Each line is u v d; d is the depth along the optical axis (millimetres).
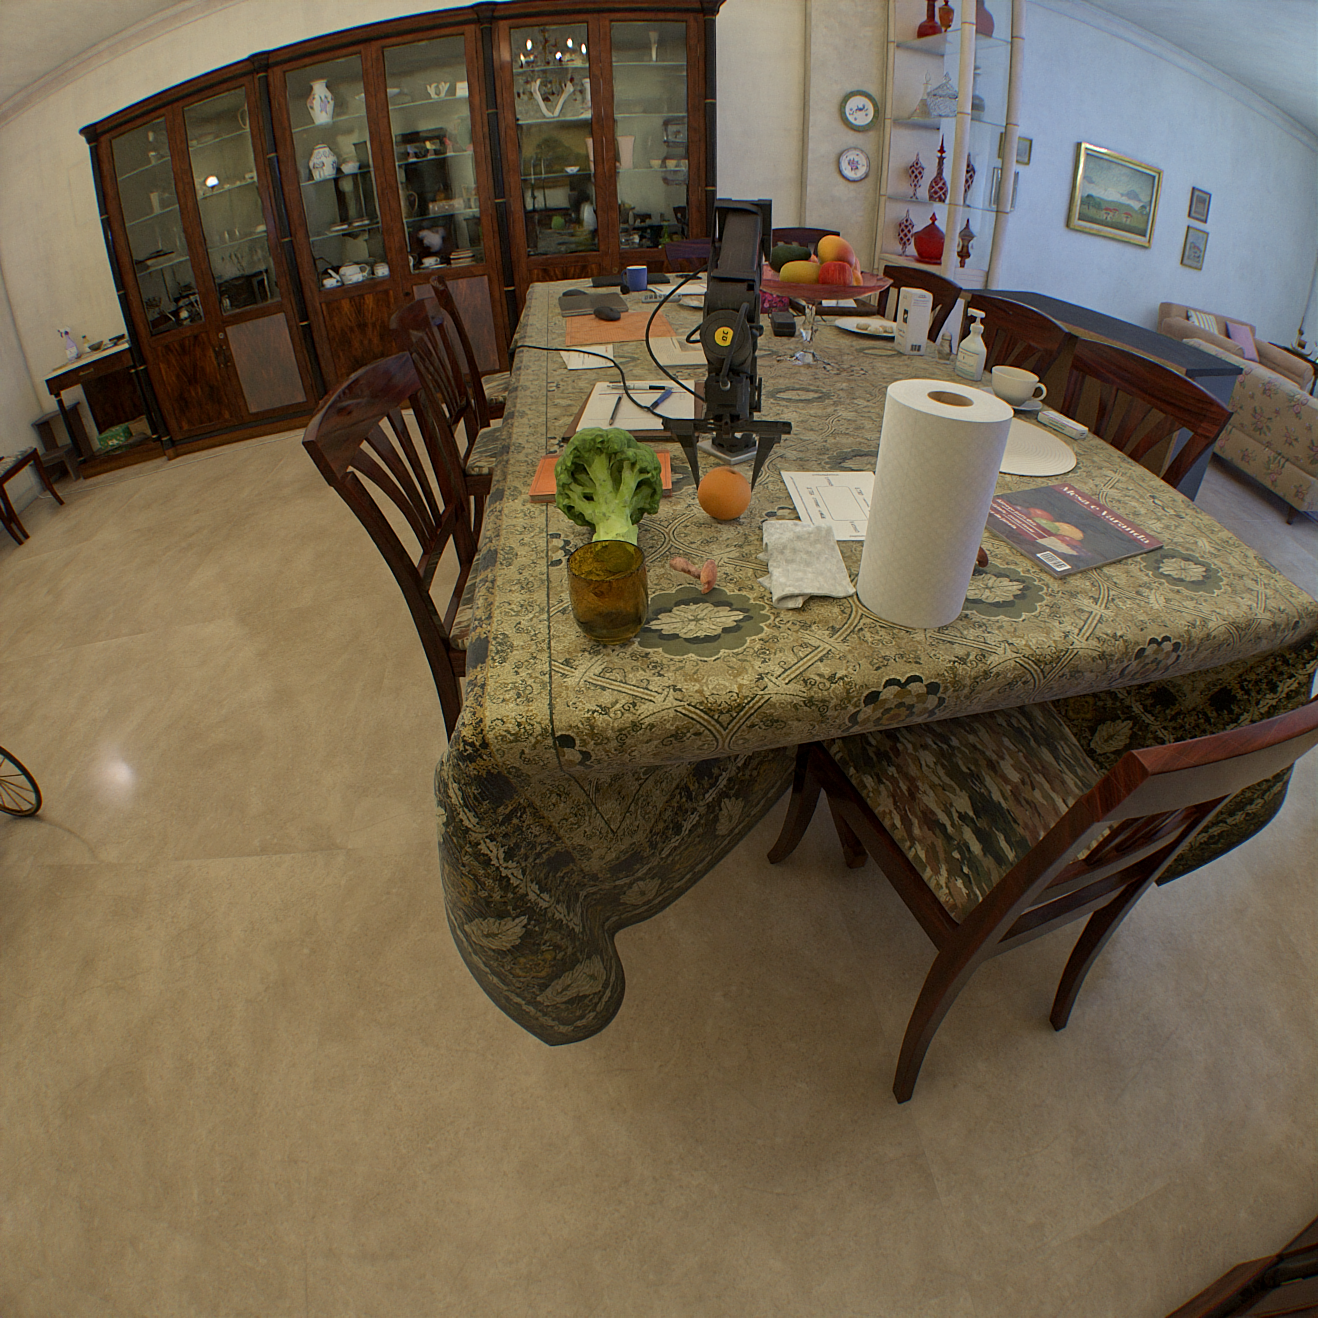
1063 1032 984
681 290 2276
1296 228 3762
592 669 626
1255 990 961
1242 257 4015
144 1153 769
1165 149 3403
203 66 2306
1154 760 348
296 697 1717
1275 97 2670
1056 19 2769
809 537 741
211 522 2651
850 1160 863
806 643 650
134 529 2690
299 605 2075
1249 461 2734
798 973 1126
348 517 2569
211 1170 780
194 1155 794
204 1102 875
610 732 578
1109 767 1113
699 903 1247
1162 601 705
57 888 1176
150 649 1913
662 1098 958
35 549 2670
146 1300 543
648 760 622
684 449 827
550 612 700
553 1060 1007
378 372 1087
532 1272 733
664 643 656
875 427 1126
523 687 604
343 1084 946
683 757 632
